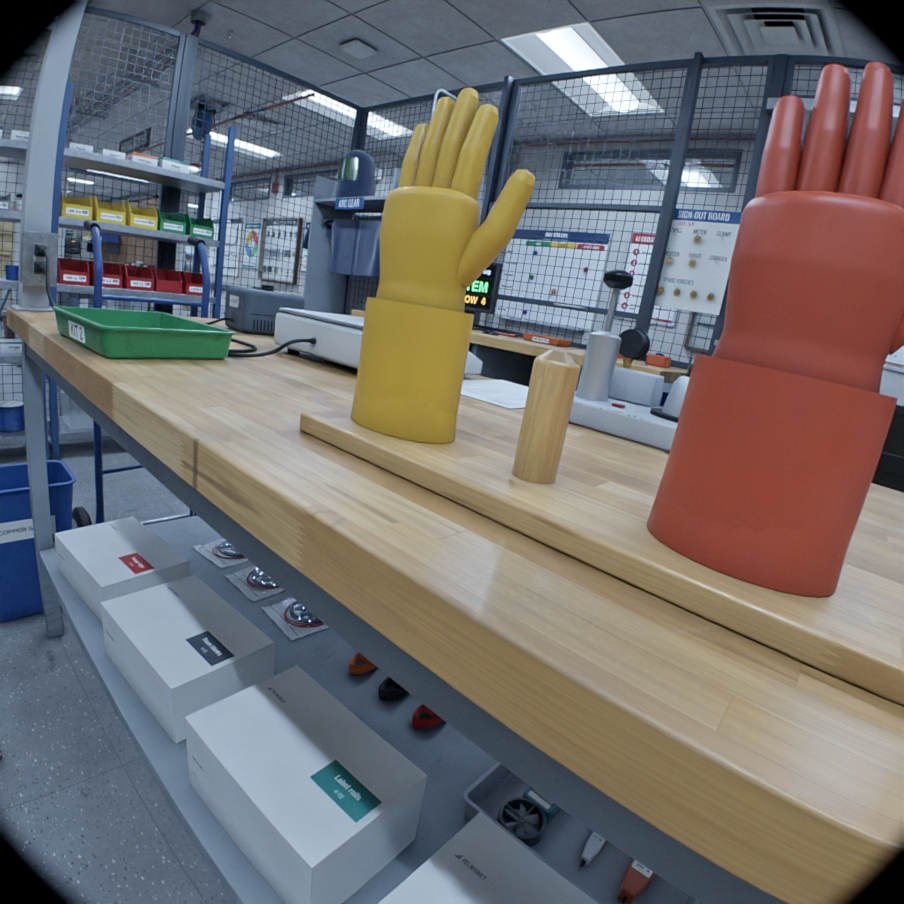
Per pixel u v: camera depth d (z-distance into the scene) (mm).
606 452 597
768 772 159
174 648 856
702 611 255
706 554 275
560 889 528
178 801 701
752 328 260
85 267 2422
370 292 3793
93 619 1046
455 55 3068
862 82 227
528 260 4630
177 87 2660
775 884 152
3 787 857
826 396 233
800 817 147
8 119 4965
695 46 2433
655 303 2434
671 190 2281
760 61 1989
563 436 370
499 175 2930
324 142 5472
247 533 433
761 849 155
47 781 915
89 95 4330
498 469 392
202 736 672
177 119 2718
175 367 672
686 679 205
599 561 290
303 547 314
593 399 765
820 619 233
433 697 304
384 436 431
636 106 3426
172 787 721
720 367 269
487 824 601
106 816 886
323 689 808
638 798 184
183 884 802
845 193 223
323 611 370
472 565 273
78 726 1072
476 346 2397
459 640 236
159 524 1511
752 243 256
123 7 2603
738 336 268
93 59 3437
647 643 227
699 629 245
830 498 243
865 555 389
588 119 3744
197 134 4546
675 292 2355
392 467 394
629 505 359
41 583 1268
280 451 405
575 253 4329
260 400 564
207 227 2755
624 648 221
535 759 259
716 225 2211
